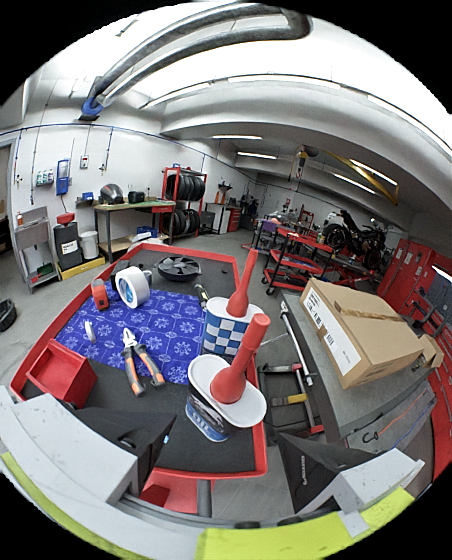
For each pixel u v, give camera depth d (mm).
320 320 614
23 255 1080
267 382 1132
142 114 1538
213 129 1891
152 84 987
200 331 434
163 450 174
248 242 4618
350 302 618
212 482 461
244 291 249
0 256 1390
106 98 560
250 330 102
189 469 154
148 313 446
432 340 489
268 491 412
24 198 795
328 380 422
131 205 1986
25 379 141
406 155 578
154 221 3163
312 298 701
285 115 1181
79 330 321
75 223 1582
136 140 1836
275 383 1130
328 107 843
